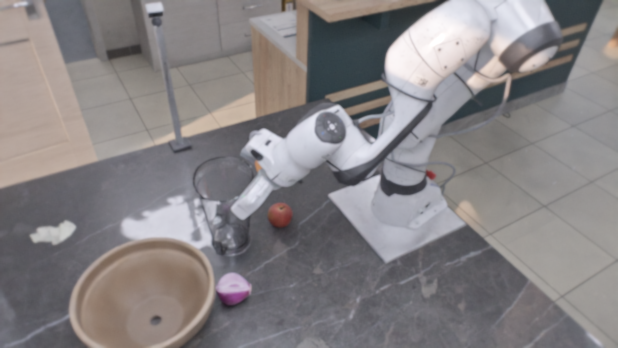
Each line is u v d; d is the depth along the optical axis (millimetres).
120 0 3572
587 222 2547
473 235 1249
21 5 1993
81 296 932
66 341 972
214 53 3836
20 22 2083
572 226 2519
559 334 1029
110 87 3456
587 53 4236
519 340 1014
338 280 1118
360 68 2364
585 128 3272
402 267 1156
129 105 3277
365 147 925
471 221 2519
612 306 2131
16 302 1039
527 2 740
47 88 2324
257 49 2678
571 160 2977
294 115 1668
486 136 3149
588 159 2992
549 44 732
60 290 1067
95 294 967
